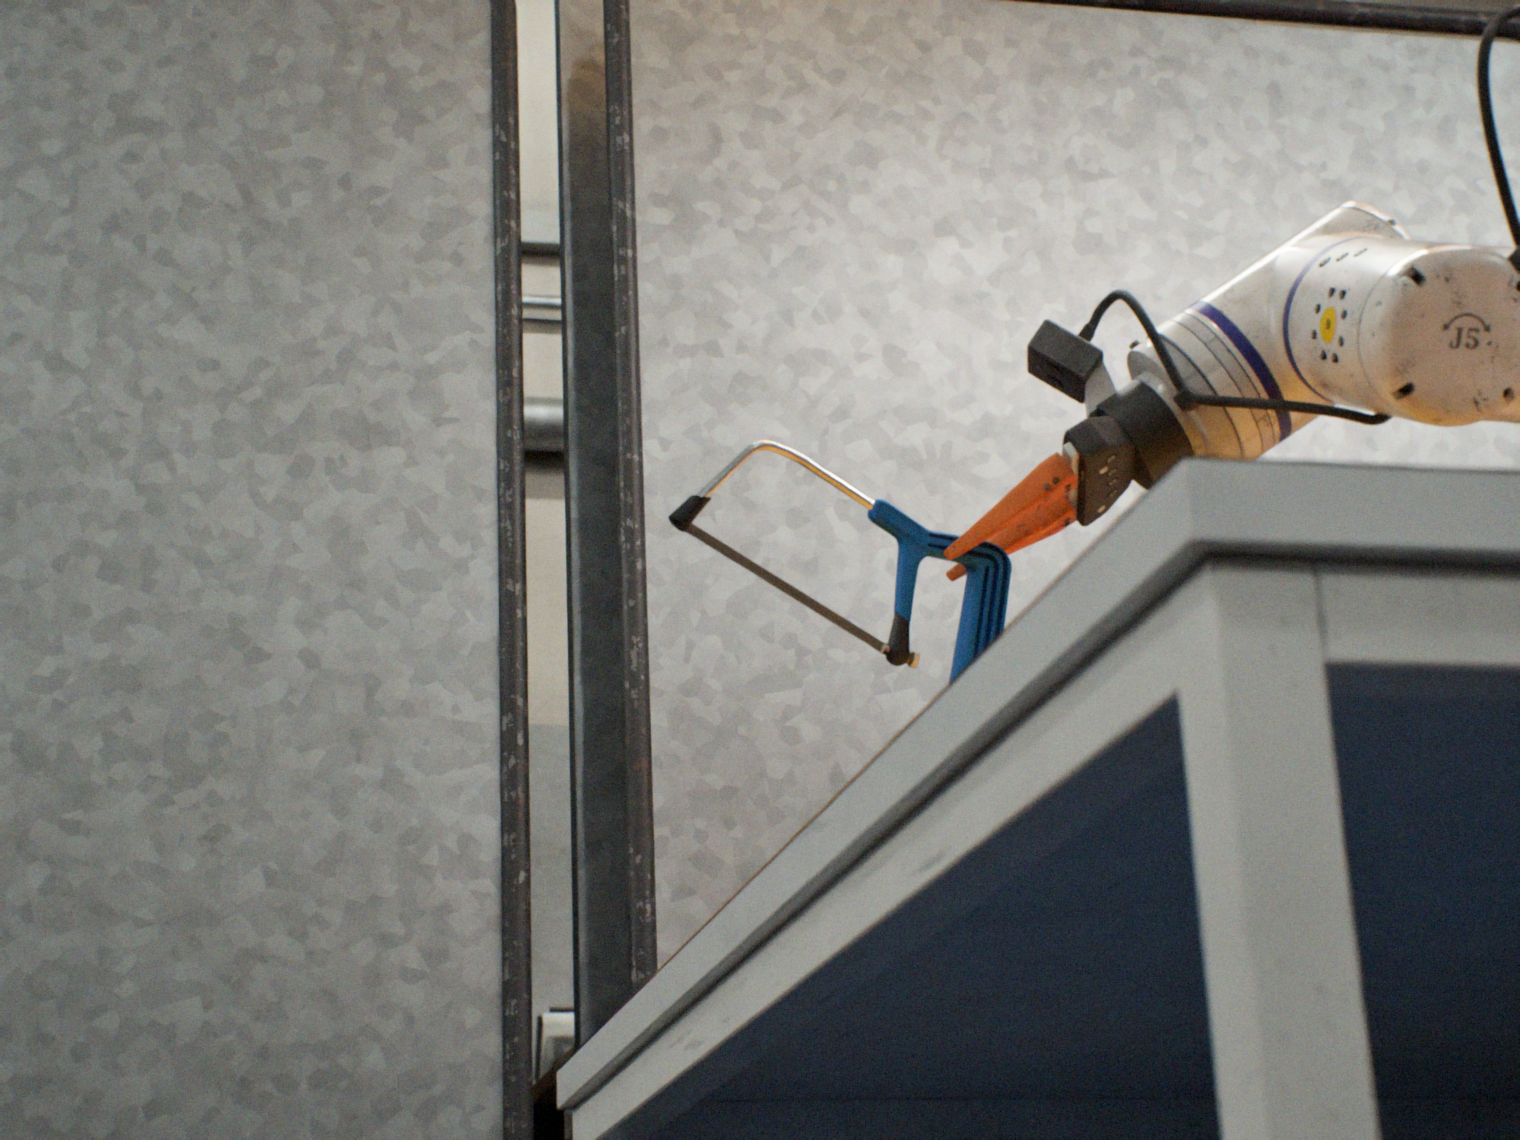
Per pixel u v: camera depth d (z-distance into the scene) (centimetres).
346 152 248.4
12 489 231.6
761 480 243.8
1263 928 86.3
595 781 242.6
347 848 228.1
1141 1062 196.9
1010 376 252.7
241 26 250.1
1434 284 149.8
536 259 514.7
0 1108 215.7
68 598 229.7
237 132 246.6
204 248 242.4
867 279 252.7
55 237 239.6
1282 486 90.3
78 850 223.3
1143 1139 213.3
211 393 238.2
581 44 266.0
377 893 227.5
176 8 249.2
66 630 228.8
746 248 250.9
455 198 249.3
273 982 223.3
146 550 232.5
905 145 258.1
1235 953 86.9
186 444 236.2
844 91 258.5
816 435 246.4
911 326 252.1
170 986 221.4
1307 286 159.6
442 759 232.3
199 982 222.0
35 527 231.0
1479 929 153.5
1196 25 269.6
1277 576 90.4
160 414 236.6
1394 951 159.1
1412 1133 218.4
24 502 231.5
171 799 226.2
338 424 239.9
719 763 234.5
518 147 251.7
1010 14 265.3
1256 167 265.9
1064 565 247.8
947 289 254.2
